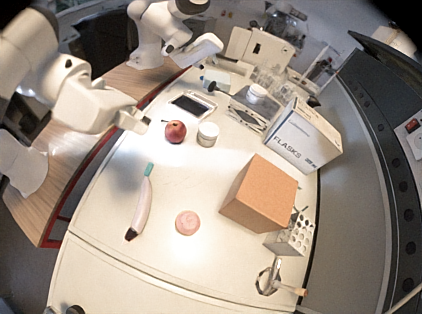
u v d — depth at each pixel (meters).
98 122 0.115
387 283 0.135
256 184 0.305
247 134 0.511
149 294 0.329
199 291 0.350
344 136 0.397
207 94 0.544
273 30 1.106
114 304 0.304
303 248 0.431
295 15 0.743
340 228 0.345
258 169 0.316
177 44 0.298
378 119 0.221
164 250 0.365
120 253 0.341
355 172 0.330
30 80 0.069
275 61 0.651
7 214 0.897
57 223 1.067
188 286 0.348
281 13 0.783
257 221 0.334
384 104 0.180
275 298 0.374
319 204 0.480
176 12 0.194
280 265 0.403
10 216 0.909
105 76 0.494
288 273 0.401
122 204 0.376
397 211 0.161
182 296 0.342
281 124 0.398
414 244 0.097
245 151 0.486
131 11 0.206
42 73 0.073
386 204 0.198
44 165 0.327
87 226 0.343
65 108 0.093
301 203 0.474
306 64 1.776
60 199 0.342
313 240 0.447
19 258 0.841
